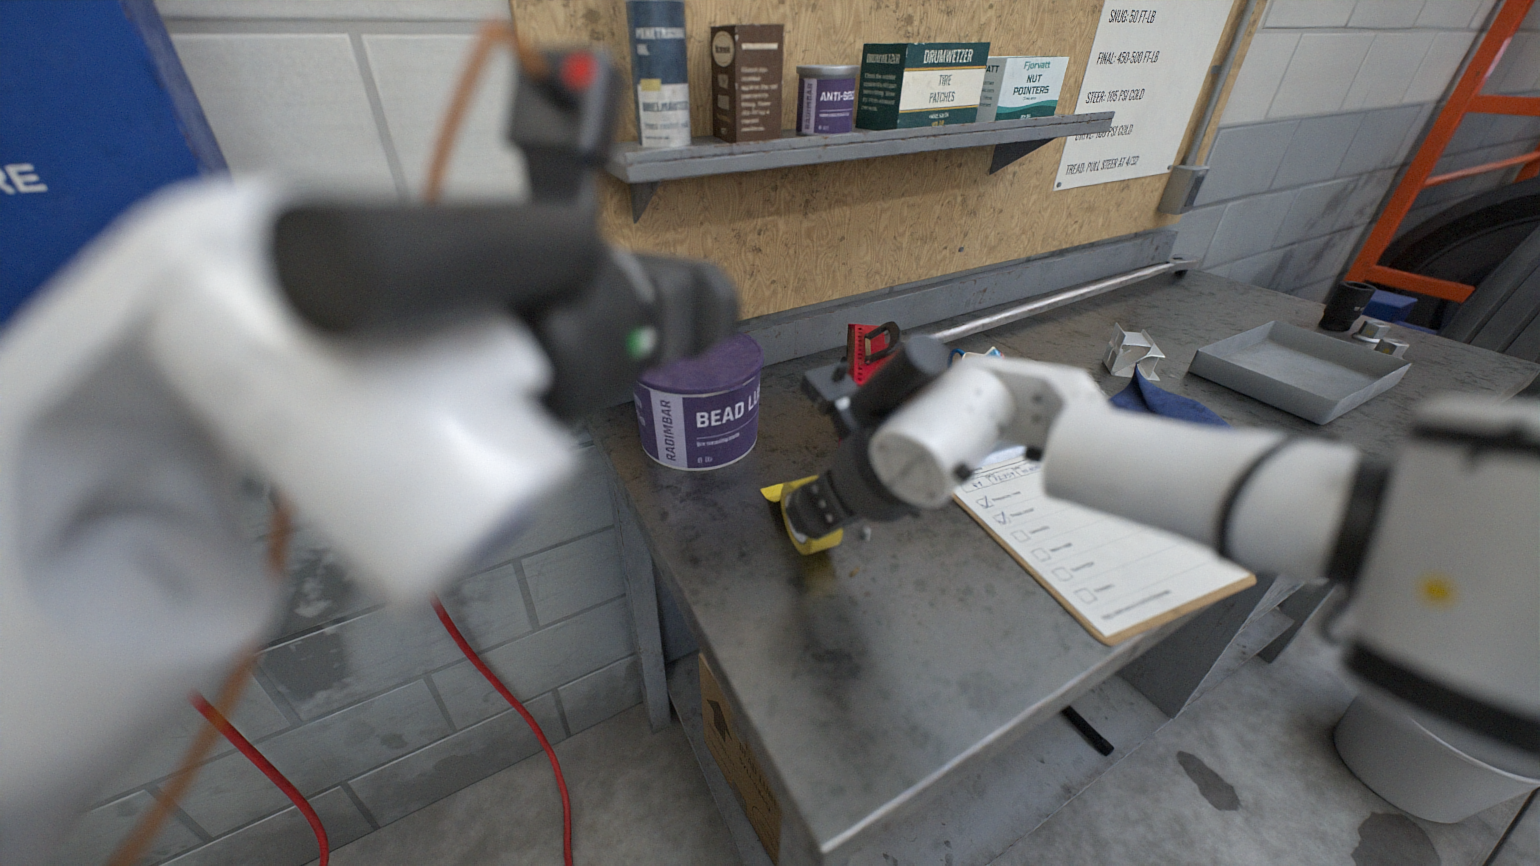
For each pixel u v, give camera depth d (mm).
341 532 143
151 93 501
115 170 513
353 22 607
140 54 487
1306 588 1396
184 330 139
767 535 695
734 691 530
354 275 118
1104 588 619
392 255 120
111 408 155
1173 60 1190
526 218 165
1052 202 1227
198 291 139
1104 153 1227
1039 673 541
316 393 140
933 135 787
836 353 1101
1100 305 1290
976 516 716
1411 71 1751
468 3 642
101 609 148
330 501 141
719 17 748
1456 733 210
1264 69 1396
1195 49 1206
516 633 1125
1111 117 936
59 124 485
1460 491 217
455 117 202
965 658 554
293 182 645
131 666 145
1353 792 1252
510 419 160
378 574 144
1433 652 218
